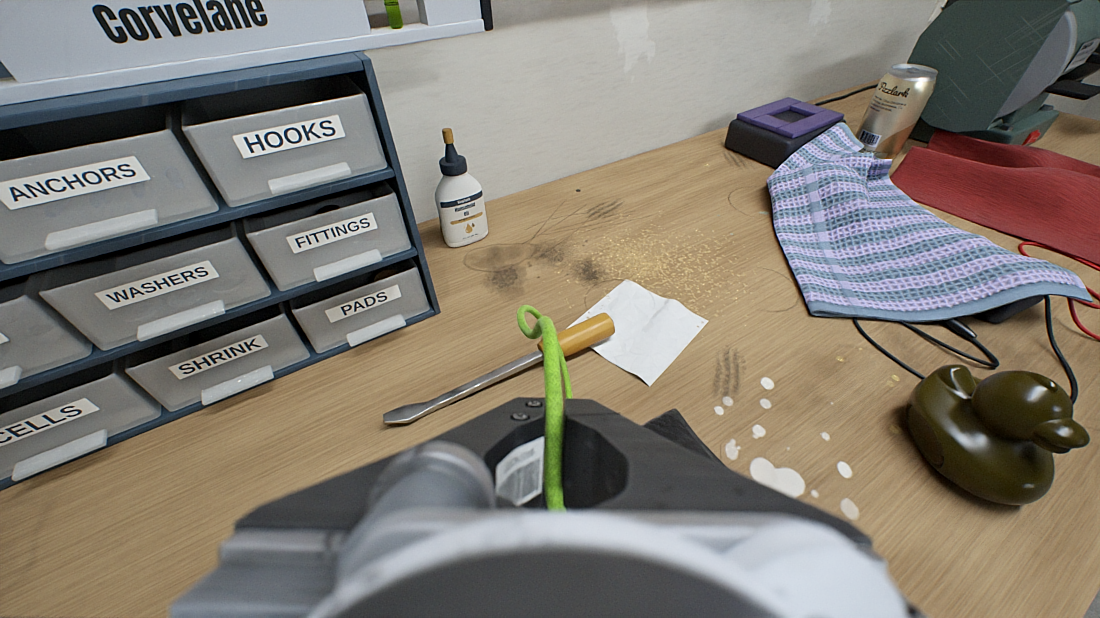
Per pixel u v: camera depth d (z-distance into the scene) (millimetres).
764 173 643
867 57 896
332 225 328
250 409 356
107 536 286
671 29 600
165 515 295
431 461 56
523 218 561
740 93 751
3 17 208
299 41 274
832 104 846
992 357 381
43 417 298
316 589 52
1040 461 273
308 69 265
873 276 453
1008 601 254
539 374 378
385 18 418
